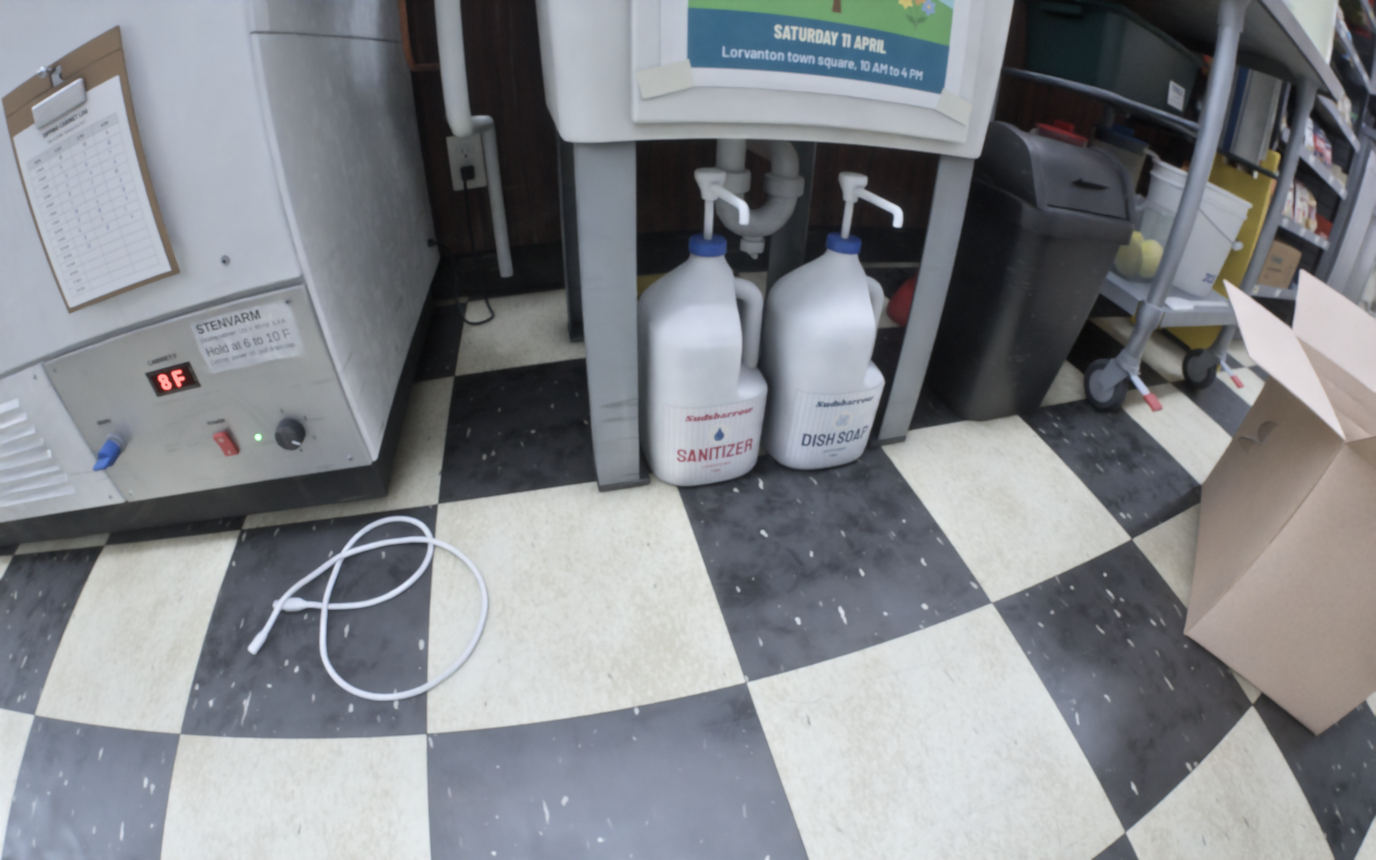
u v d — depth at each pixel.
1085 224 0.539
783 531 0.622
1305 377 0.320
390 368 0.655
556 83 0.388
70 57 0.192
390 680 0.465
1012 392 0.752
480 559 0.589
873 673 0.476
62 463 0.424
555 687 0.472
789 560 0.589
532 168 0.993
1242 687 0.372
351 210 0.530
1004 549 0.585
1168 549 0.556
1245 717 0.342
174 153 0.298
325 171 0.449
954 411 0.806
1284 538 0.320
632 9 0.331
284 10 0.311
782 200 0.685
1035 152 0.511
